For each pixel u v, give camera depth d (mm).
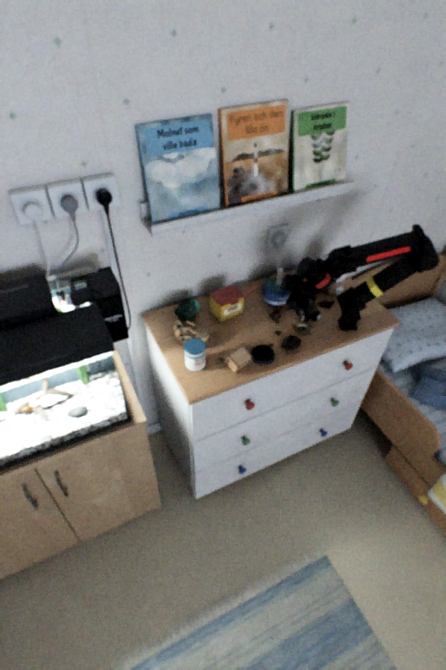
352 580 1597
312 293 1330
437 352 1891
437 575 1616
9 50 868
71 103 980
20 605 1518
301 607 1527
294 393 1497
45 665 1399
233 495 1822
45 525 1412
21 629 1468
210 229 1399
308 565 1627
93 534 1613
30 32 864
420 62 1336
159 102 1065
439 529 1738
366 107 1357
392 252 1221
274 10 1044
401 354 1865
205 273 1518
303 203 1507
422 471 1705
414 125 1499
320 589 1569
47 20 864
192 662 1409
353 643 1455
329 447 1996
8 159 998
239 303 1454
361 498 1824
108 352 1029
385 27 1205
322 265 1253
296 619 1501
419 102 1440
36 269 1215
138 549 1660
